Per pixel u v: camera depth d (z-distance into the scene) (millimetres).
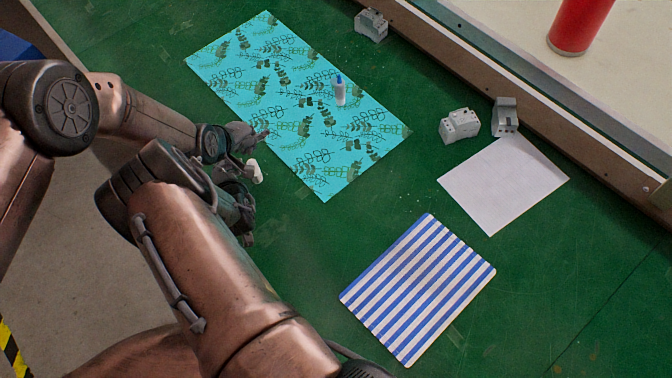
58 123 447
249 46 1264
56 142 447
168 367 490
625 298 906
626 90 723
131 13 1346
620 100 714
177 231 407
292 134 1118
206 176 494
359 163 1073
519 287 923
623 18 798
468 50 1220
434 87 1176
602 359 854
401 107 1149
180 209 426
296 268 957
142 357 498
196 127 735
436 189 1035
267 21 1309
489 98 1145
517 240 971
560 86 736
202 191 476
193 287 370
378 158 1077
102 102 523
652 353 856
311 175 1061
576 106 736
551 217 994
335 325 899
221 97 1181
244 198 811
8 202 409
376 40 1250
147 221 427
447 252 959
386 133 1111
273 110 1155
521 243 968
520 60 767
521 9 816
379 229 993
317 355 327
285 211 1021
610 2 669
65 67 457
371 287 929
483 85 1159
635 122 693
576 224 984
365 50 1246
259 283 383
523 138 1093
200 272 375
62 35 1311
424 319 895
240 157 1093
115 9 1356
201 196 477
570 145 1066
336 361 336
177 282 379
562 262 945
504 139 1093
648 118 696
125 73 1234
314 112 1148
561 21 723
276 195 1041
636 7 809
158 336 516
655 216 975
